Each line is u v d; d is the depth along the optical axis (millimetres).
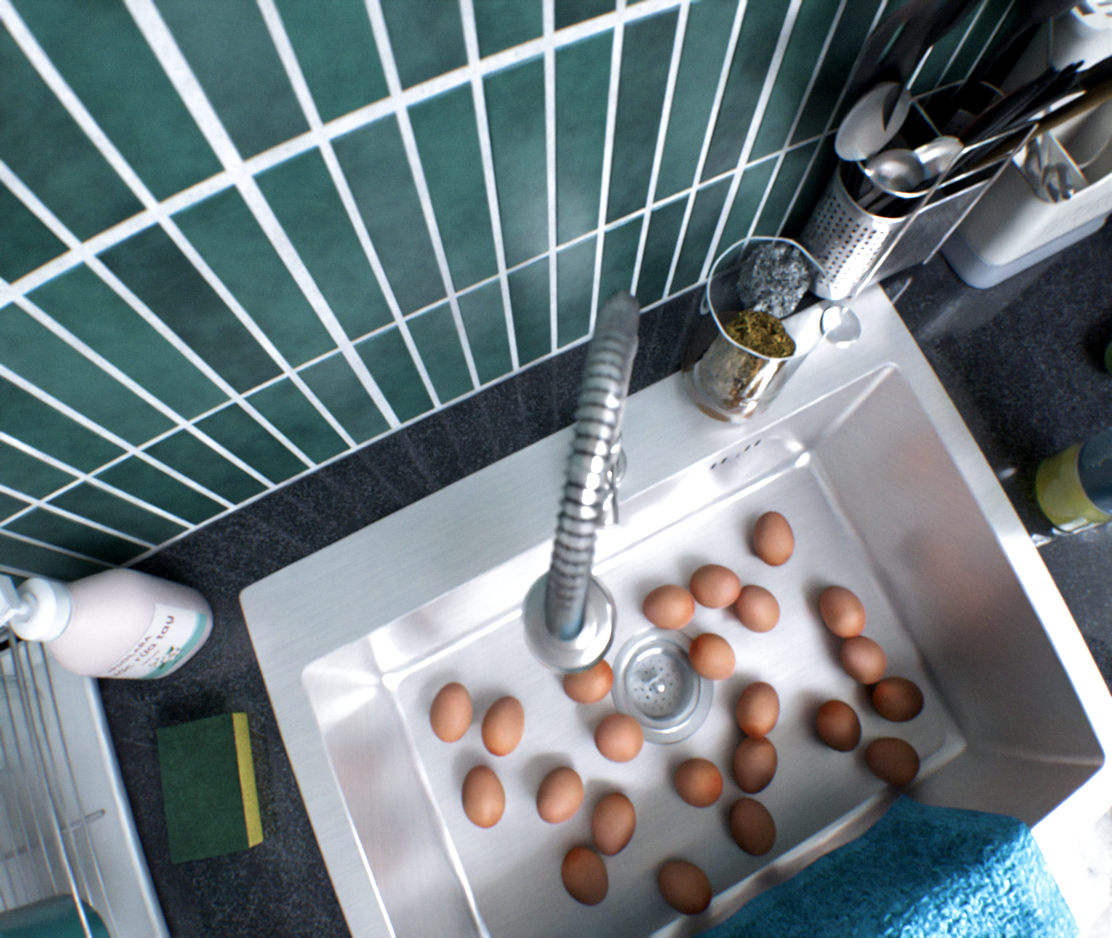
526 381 549
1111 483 430
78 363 301
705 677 656
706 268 555
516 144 325
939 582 606
